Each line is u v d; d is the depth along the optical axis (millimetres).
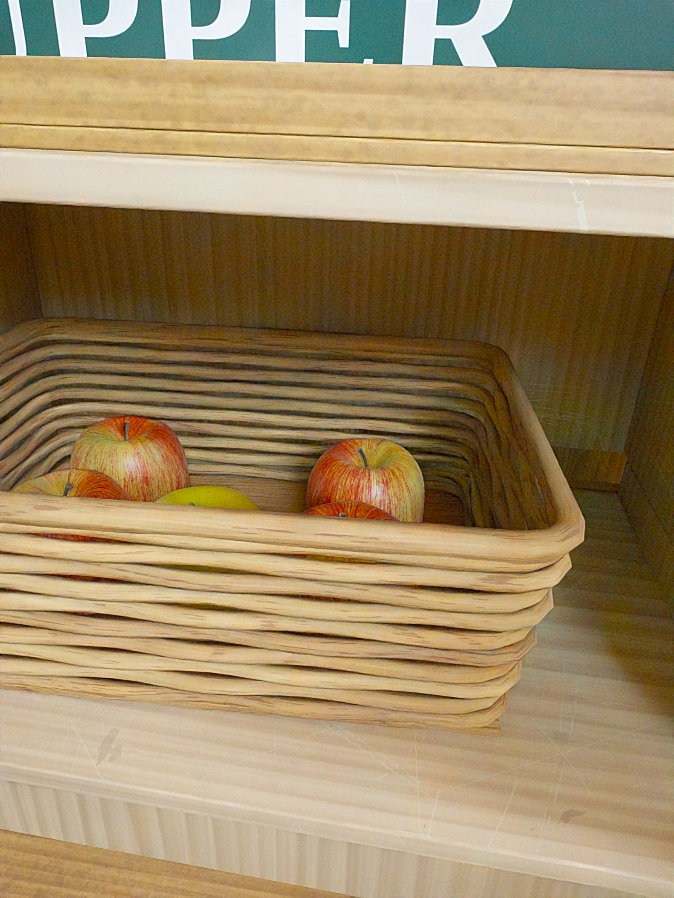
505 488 352
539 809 264
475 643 256
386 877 313
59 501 240
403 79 154
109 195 160
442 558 233
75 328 456
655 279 436
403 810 261
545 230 148
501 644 257
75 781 271
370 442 409
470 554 229
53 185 161
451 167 161
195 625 262
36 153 159
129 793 269
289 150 165
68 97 168
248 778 272
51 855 338
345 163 162
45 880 327
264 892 325
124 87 164
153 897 321
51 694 308
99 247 488
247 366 512
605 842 252
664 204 142
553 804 266
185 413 473
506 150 157
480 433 431
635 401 475
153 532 239
